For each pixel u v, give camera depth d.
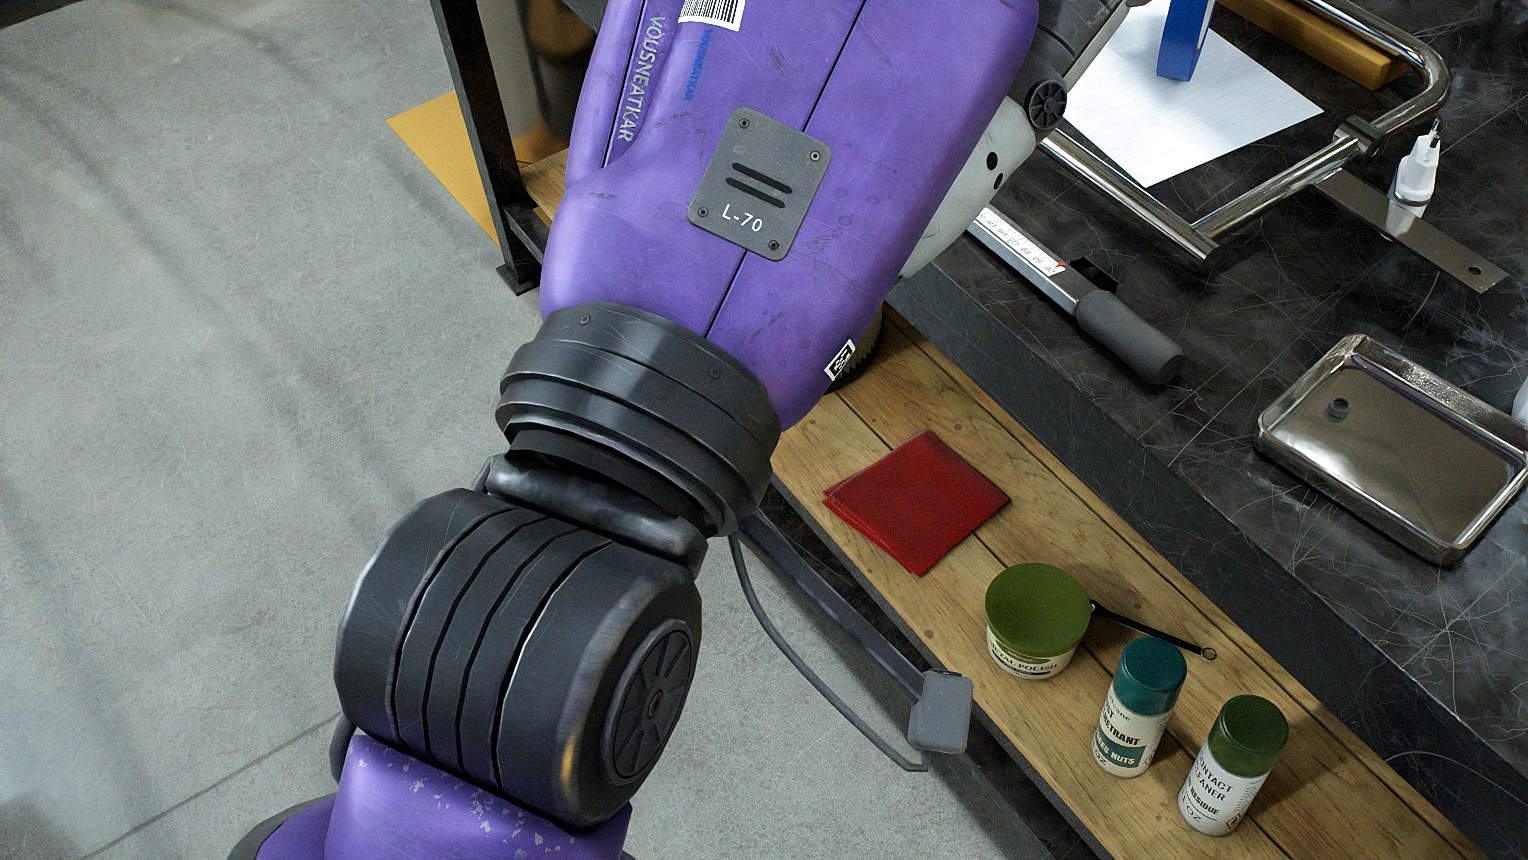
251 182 2.410
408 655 0.350
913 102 0.393
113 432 2.025
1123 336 0.783
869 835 1.547
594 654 0.337
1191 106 0.964
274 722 1.684
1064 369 0.803
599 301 0.392
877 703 1.658
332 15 2.763
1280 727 1.189
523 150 2.312
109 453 1.997
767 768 1.608
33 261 2.297
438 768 0.372
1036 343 0.818
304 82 2.609
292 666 1.737
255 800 1.615
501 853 0.348
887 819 1.558
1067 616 1.411
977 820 1.552
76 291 2.240
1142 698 1.234
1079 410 0.809
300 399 2.050
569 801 0.345
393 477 1.938
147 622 1.794
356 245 2.280
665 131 0.397
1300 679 0.744
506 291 2.185
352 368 2.088
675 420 0.367
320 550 1.858
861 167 0.394
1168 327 0.821
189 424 2.027
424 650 0.349
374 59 2.648
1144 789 1.359
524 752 0.340
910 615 1.510
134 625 1.792
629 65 0.404
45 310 2.213
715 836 1.555
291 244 2.291
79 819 1.611
